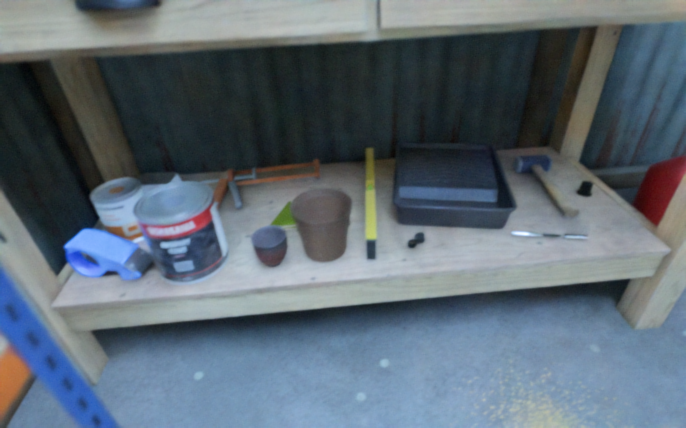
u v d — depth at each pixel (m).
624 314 0.995
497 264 0.822
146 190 1.048
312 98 1.243
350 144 1.343
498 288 0.872
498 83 1.273
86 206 1.243
